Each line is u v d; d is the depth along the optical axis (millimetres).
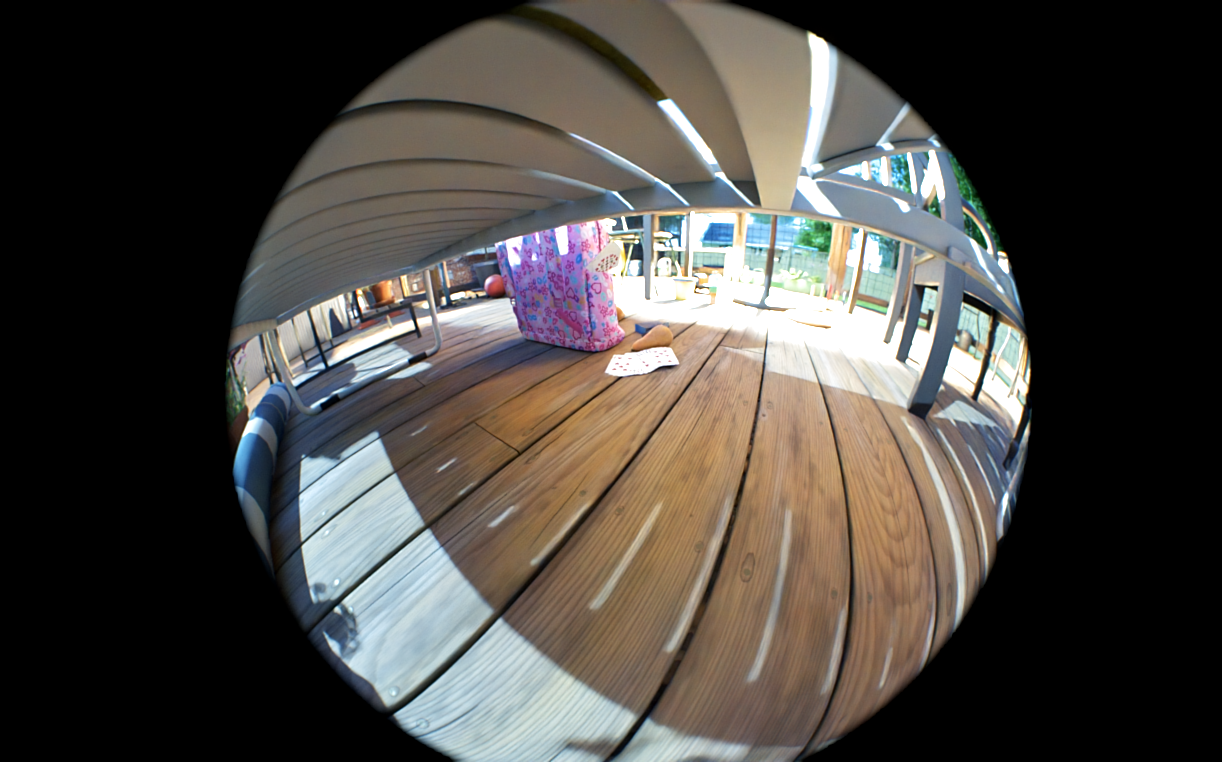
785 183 116
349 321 1866
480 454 324
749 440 346
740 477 286
